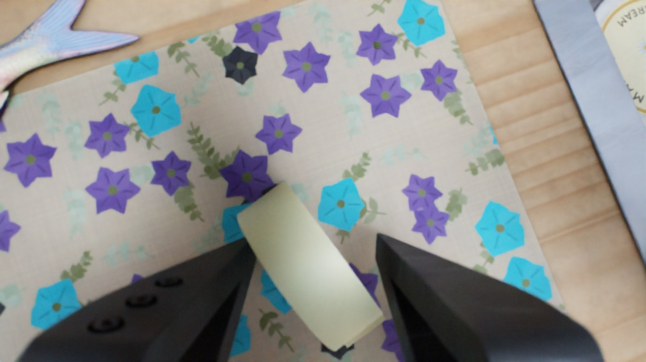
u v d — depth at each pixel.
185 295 0.090
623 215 0.180
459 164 0.178
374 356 0.169
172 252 0.171
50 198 0.171
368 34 0.183
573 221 0.179
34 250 0.169
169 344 0.078
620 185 0.179
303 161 0.176
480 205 0.177
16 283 0.167
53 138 0.174
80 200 0.172
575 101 0.184
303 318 0.117
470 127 0.180
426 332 0.115
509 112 0.183
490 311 0.081
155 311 0.081
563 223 0.179
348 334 0.128
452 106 0.181
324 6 0.184
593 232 0.179
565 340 0.071
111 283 0.168
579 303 0.175
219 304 0.107
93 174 0.173
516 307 0.082
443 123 0.180
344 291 0.119
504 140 0.182
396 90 0.181
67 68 0.179
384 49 0.183
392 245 0.128
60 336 0.071
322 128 0.178
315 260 0.117
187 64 0.179
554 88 0.185
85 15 0.182
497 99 0.183
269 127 0.177
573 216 0.179
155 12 0.183
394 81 0.181
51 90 0.176
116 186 0.173
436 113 0.180
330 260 0.118
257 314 0.169
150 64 0.179
